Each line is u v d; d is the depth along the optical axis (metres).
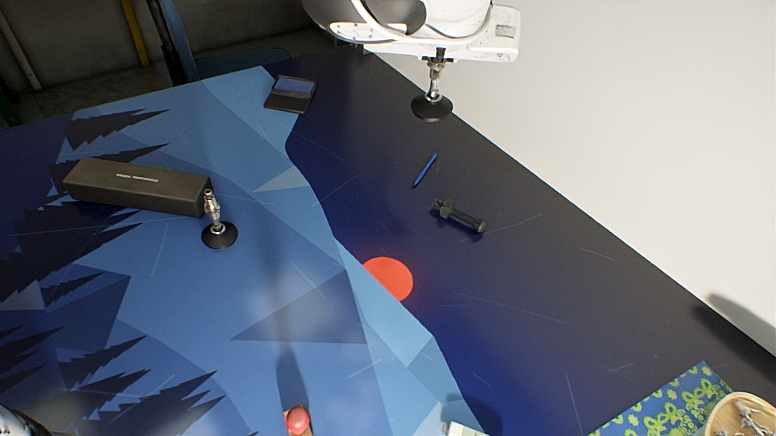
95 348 0.669
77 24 2.190
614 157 0.896
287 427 0.607
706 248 0.824
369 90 1.244
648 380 0.742
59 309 0.704
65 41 2.203
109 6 2.228
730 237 0.783
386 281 0.815
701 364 0.773
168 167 0.947
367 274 0.821
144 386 0.641
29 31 2.084
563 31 0.872
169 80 2.440
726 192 0.758
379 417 0.651
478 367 0.722
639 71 0.791
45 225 0.809
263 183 0.948
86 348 0.667
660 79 0.769
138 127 1.023
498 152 1.121
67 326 0.687
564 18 0.860
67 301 0.715
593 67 0.854
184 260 0.794
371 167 1.024
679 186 0.817
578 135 0.941
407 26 0.384
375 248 0.864
